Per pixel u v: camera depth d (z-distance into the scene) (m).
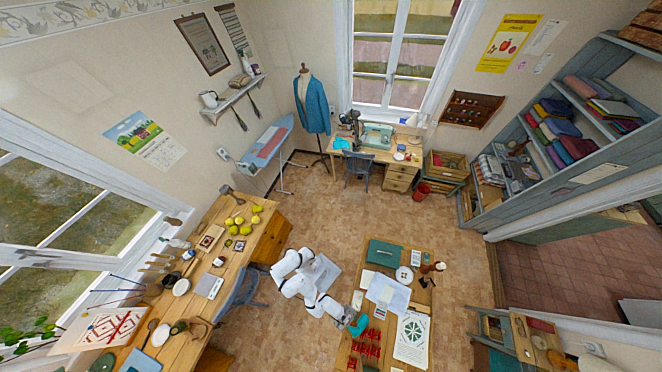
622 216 1.160
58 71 0.640
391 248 1.162
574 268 1.732
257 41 1.564
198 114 1.264
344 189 2.507
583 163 0.902
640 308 1.370
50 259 0.773
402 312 1.006
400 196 2.394
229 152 1.650
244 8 1.348
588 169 0.922
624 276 1.652
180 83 1.091
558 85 1.116
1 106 0.546
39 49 0.588
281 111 2.301
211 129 1.402
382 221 2.195
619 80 1.000
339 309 0.848
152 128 1.005
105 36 0.734
